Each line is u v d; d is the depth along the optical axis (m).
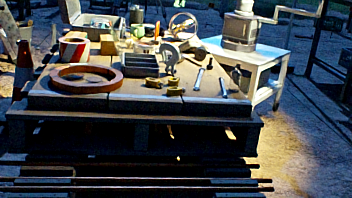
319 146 2.248
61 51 1.425
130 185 1.371
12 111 1.077
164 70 1.470
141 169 1.455
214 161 1.167
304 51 4.734
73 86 1.139
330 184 1.862
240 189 1.046
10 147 1.102
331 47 5.173
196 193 1.203
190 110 1.196
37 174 1.023
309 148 2.209
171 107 1.178
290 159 2.058
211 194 1.035
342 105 2.982
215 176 1.114
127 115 1.137
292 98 3.009
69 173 1.037
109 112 1.143
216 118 1.188
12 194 0.909
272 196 1.713
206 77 1.444
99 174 1.393
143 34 1.904
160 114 1.170
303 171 1.952
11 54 3.013
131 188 0.993
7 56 3.229
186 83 1.352
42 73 1.286
